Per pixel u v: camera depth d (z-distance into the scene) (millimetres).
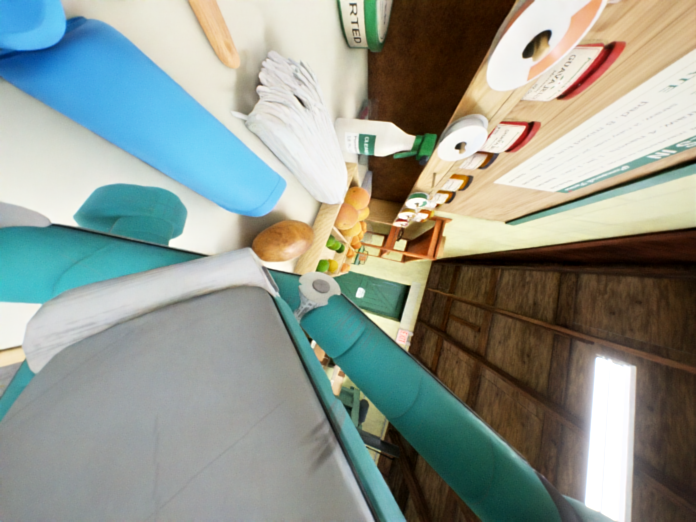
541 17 144
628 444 882
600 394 994
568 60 209
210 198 119
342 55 253
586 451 1112
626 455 871
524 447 1371
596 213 681
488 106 250
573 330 1280
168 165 83
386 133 283
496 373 1577
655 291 1093
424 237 1392
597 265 1364
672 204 544
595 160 445
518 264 1747
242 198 115
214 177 95
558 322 1429
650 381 1004
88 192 81
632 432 890
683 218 595
